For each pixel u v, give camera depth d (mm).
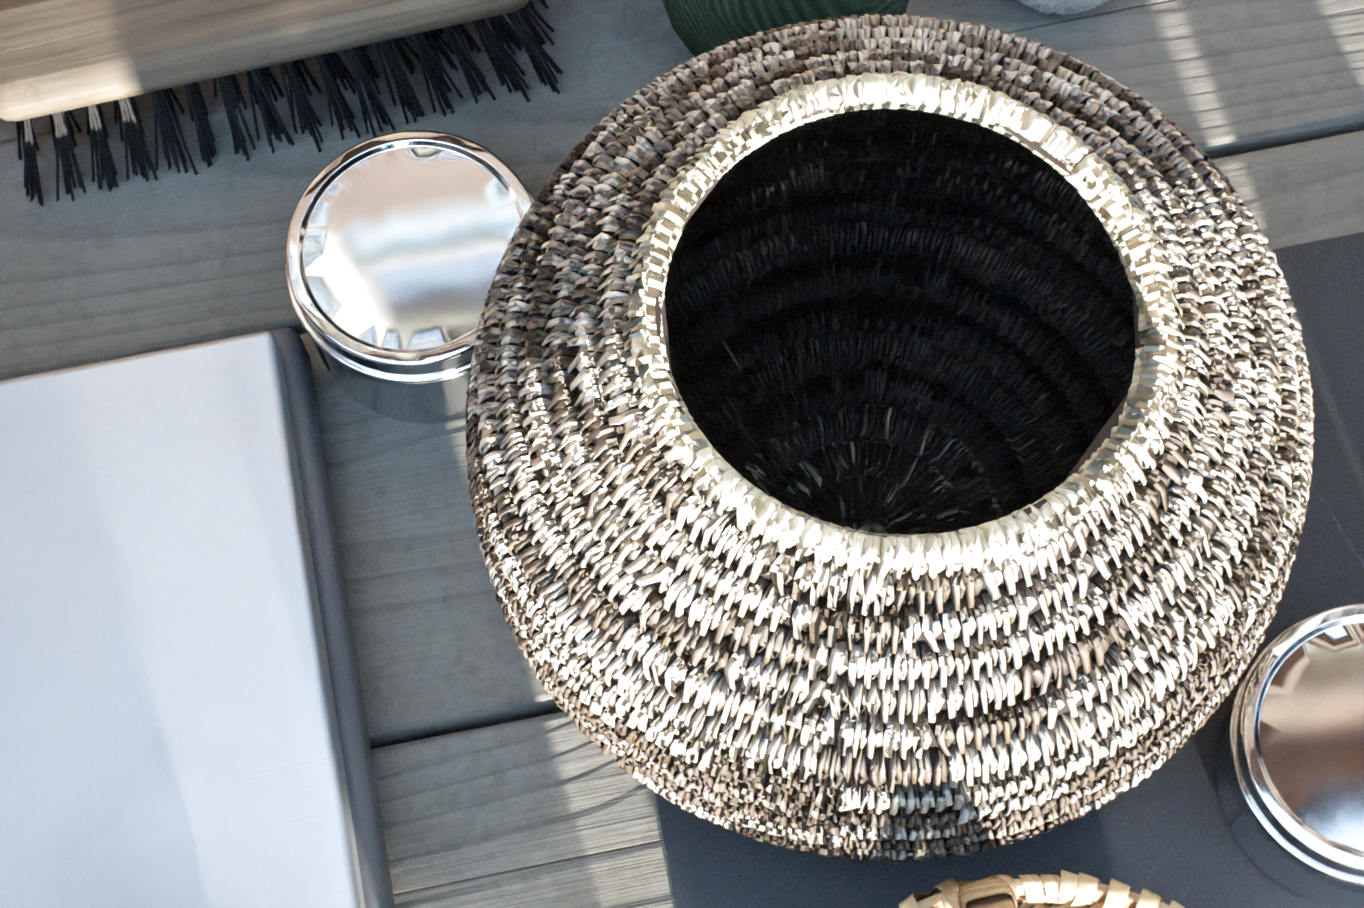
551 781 874
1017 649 716
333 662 860
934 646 713
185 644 846
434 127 947
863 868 861
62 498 863
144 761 836
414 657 889
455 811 873
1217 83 941
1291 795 809
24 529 860
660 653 732
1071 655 721
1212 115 937
